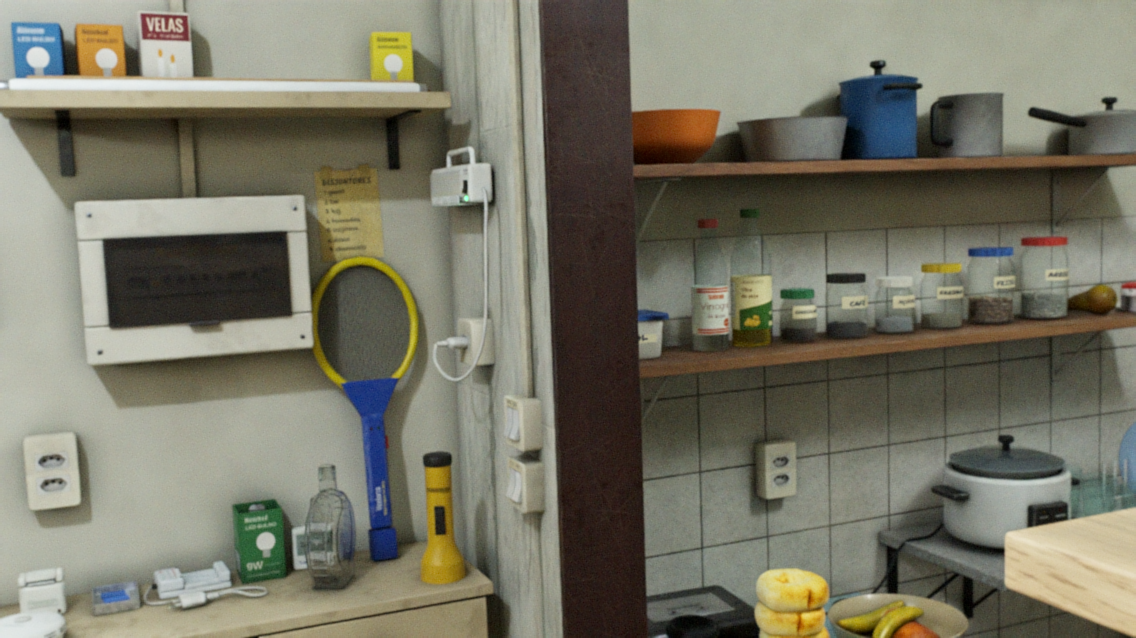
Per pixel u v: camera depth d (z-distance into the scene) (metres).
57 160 1.678
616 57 1.517
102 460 1.735
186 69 1.681
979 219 2.385
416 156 1.893
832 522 2.294
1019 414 2.472
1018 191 2.421
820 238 2.229
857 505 2.315
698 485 2.161
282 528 1.768
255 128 1.786
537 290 1.568
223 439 1.804
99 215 1.629
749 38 2.130
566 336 1.520
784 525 2.247
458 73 1.817
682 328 2.121
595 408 1.545
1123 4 2.500
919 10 2.281
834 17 2.202
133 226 1.648
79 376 1.712
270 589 1.721
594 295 1.532
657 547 2.136
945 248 2.355
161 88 1.573
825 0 2.190
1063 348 2.508
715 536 2.185
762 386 2.201
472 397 1.873
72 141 1.684
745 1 2.120
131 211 1.645
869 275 2.283
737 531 2.204
